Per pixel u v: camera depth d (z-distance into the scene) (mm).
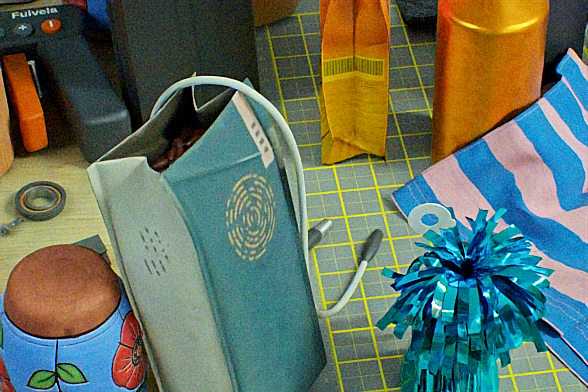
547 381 981
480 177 1083
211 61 1122
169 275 853
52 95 1170
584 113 1132
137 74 1110
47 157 1145
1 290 1049
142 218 850
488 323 894
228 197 854
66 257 888
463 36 1029
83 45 1168
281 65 1211
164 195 835
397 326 922
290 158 1134
